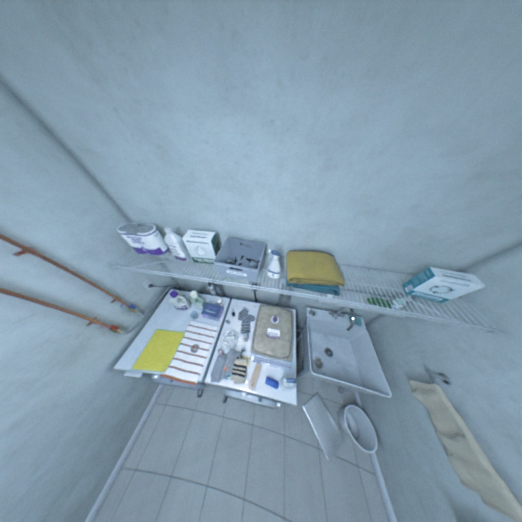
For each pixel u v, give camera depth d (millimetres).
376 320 1598
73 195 910
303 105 587
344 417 1593
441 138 611
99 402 1248
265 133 656
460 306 939
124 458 1599
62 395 1041
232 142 699
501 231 821
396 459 1381
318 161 694
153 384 1745
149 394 1720
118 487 1554
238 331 1383
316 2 478
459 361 997
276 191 819
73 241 927
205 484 1524
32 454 1017
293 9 487
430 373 1058
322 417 1730
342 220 878
